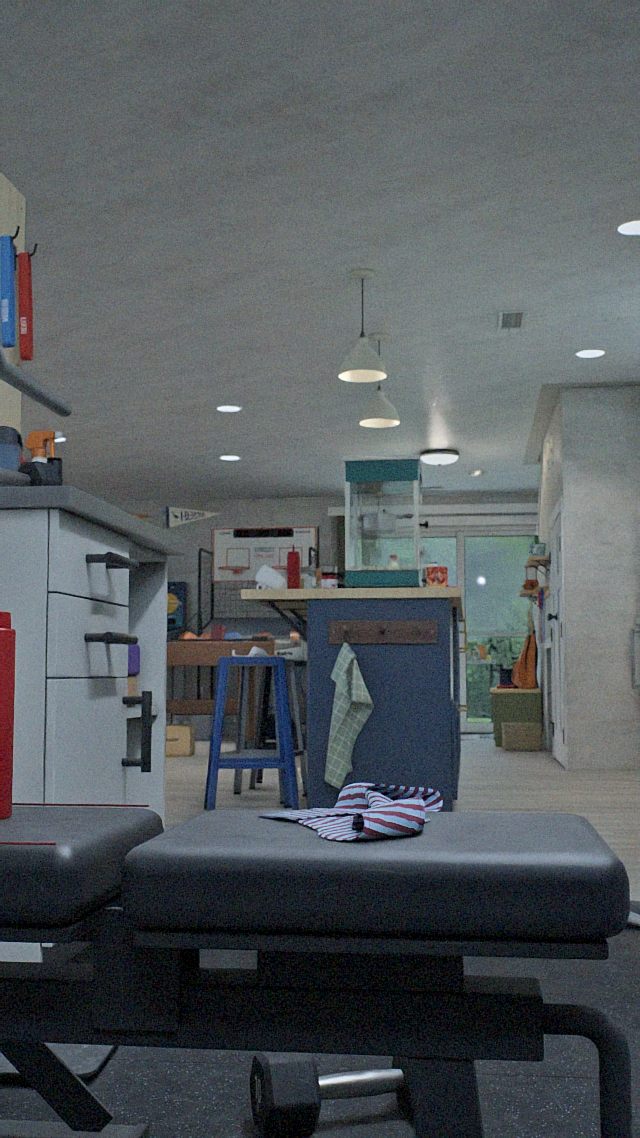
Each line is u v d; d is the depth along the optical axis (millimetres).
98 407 7997
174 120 3859
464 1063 920
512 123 3883
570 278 5404
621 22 3281
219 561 12058
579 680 7287
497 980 957
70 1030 955
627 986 2200
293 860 845
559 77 3583
